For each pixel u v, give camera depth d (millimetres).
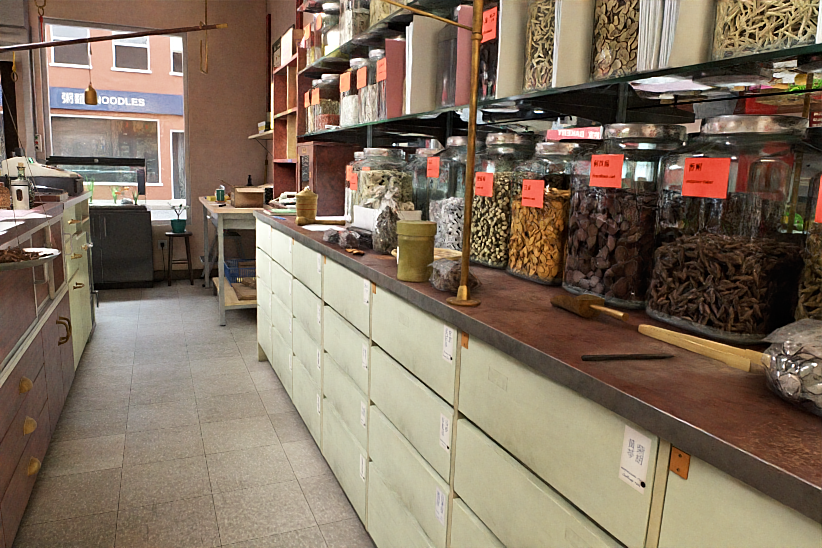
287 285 2528
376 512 1562
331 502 1989
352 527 1852
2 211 2122
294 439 2444
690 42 875
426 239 1301
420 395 1261
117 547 1698
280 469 2194
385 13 2105
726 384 718
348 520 1889
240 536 1781
